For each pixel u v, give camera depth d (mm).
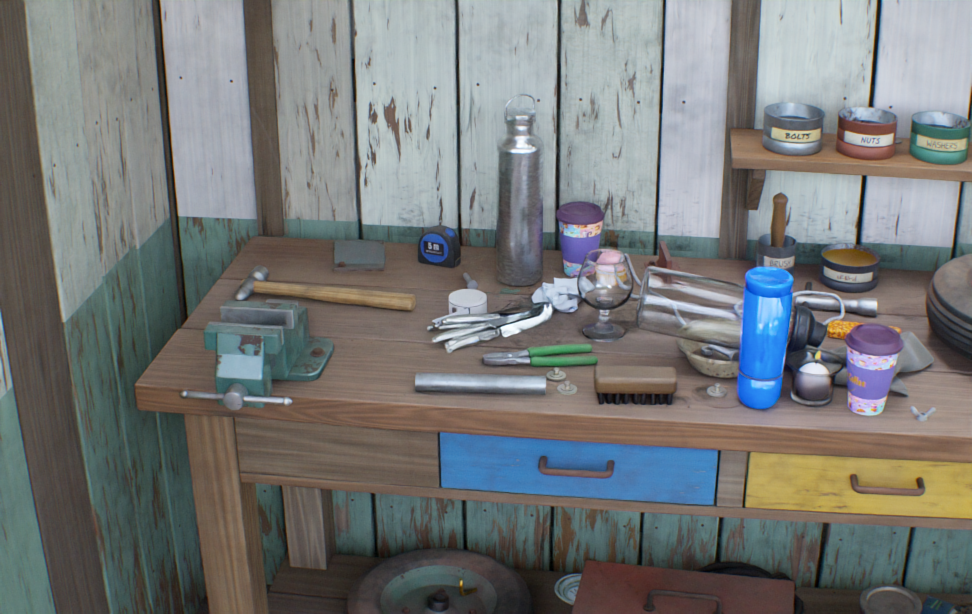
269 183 2549
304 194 2563
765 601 2367
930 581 2728
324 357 2105
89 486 2288
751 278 1904
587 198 2492
